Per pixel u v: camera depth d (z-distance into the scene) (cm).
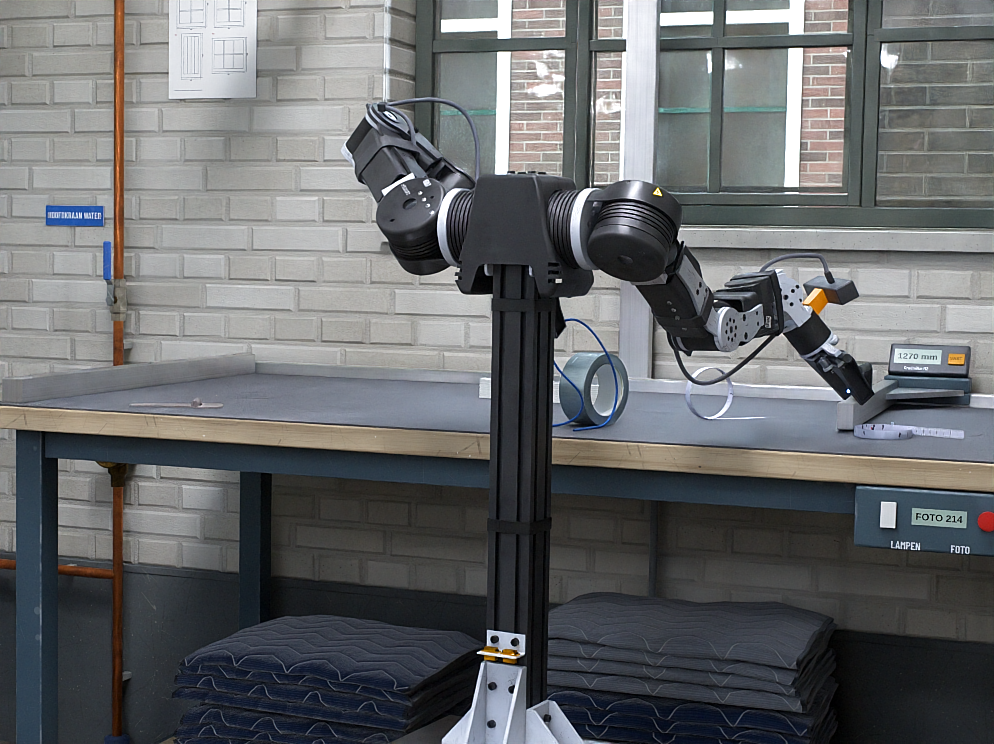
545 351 219.0
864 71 328.4
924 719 316.2
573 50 348.3
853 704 320.6
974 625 312.1
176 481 369.1
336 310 353.1
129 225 369.2
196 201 362.9
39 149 375.8
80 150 372.2
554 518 339.3
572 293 216.4
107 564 375.8
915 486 223.9
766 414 279.9
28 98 375.9
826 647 295.6
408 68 357.1
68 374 287.1
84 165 372.3
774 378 322.2
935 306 311.2
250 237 359.3
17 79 377.0
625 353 326.9
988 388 308.8
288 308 356.8
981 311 308.4
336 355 353.6
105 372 297.6
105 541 376.0
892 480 224.9
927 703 315.8
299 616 360.2
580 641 276.7
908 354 306.4
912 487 225.5
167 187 365.3
